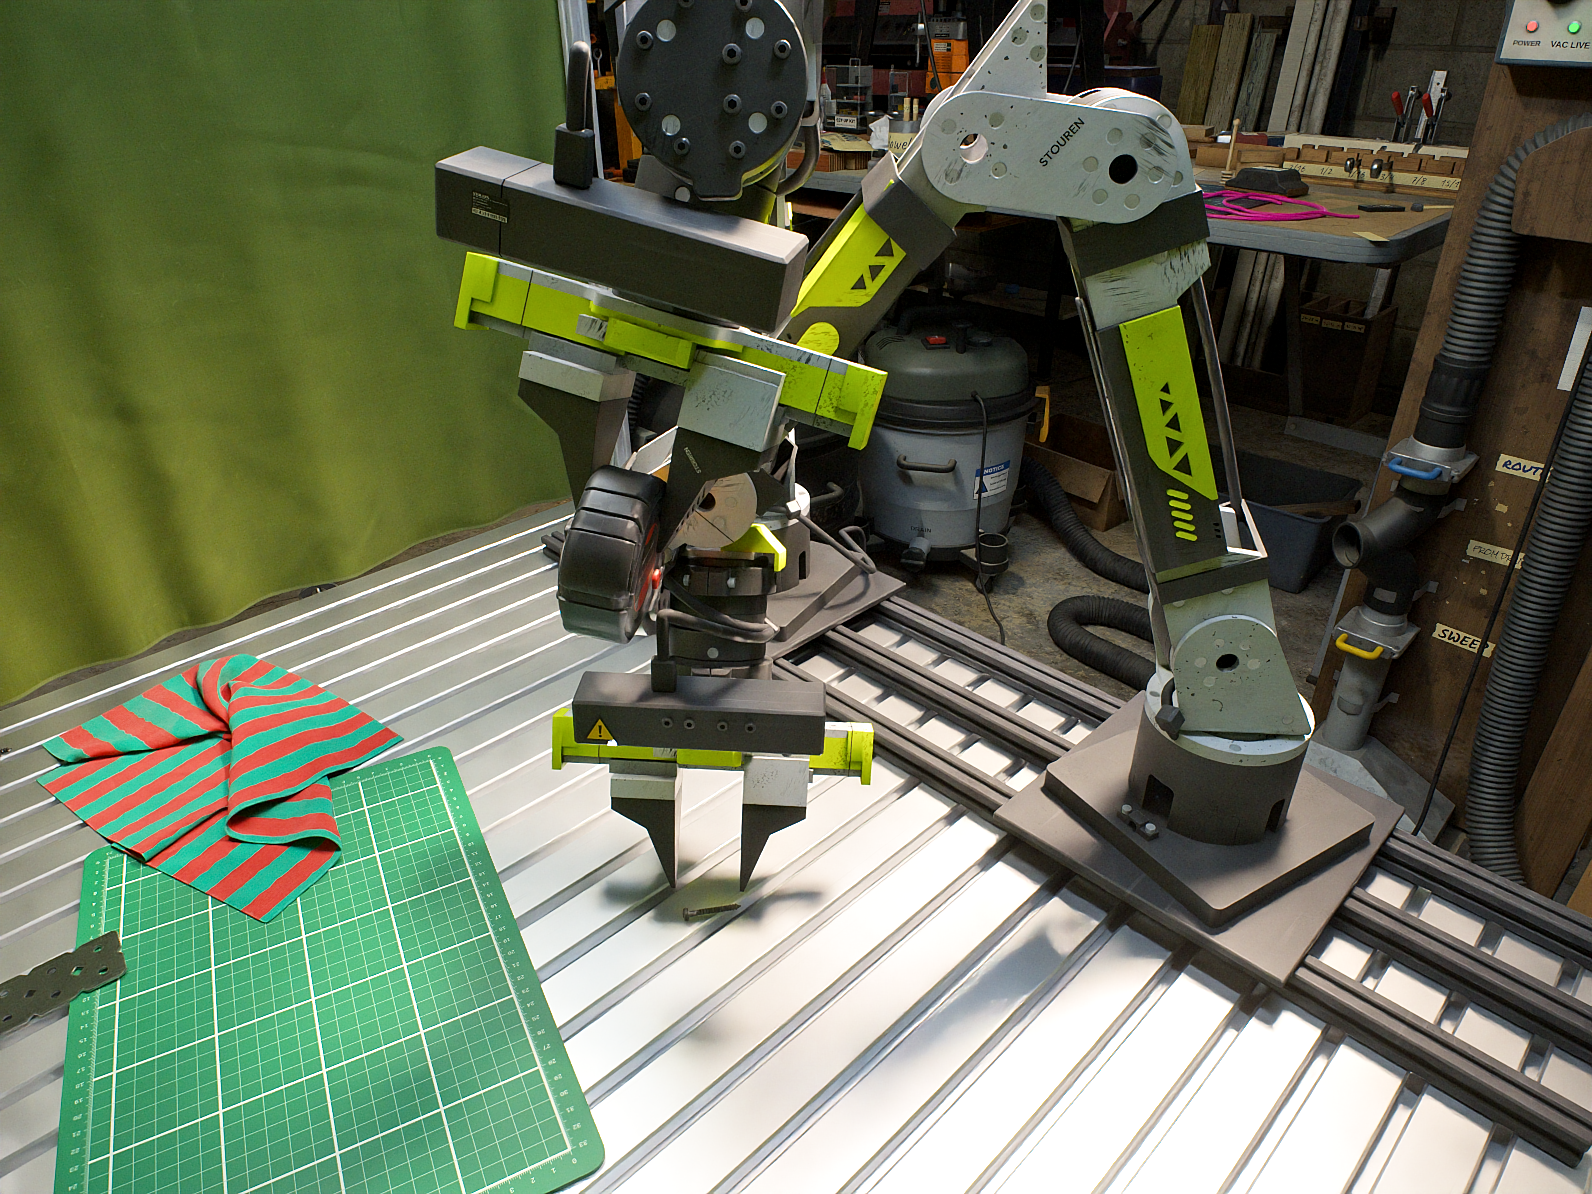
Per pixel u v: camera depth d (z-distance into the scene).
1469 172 1.282
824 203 2.066
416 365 0.956
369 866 0.629
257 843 0.646
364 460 0.944
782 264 0.312
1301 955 0.526
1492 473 1.393
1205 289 3.412
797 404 0.414
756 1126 0.479
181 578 0.865
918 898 0.603
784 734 0.488
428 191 0.894
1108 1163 0.458
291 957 0.567
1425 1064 0.487
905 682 0.774
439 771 0.709
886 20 3.710
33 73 0.670
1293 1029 0.517
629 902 0.604
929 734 0.740
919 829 0.654
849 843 0.644
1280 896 0.562
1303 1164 0.454
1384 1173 0.448
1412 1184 0.443
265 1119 0.480
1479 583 1.458
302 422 0.884
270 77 0.773
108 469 0.799
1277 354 3.294
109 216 0.733
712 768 0.586
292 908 0.599
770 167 0.362
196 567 0.866
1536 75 1.192
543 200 0.321
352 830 0.657
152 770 0.716
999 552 2.225
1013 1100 0.487
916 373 2.095
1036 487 2.463
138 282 0.764
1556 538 1.282
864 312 0.458
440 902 0.602
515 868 0.635
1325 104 2.975
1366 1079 0.490
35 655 0.805
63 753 0.730
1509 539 1.408
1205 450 0.473
